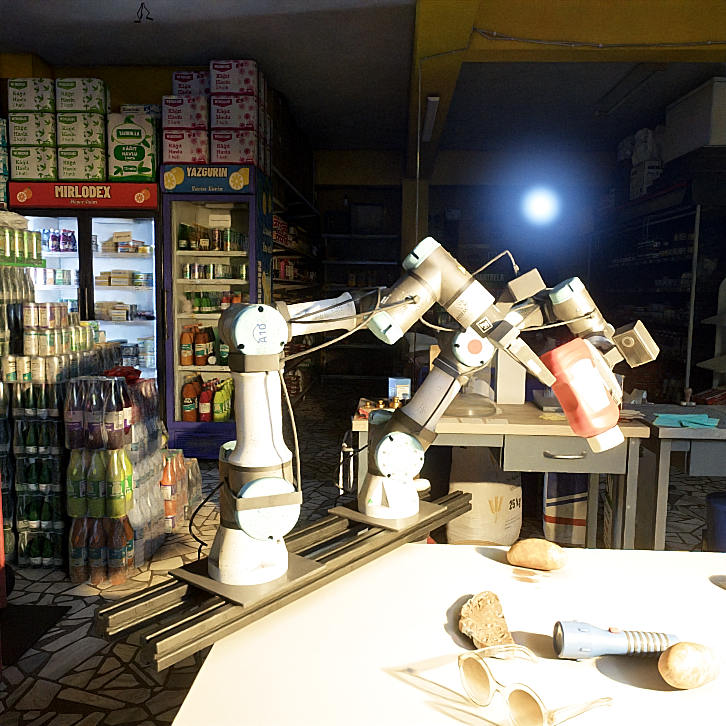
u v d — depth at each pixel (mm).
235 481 920
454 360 1216
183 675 2171
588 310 1221
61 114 4586
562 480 3338
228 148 4567
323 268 9111
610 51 3669
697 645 837
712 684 858
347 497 4072
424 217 7855
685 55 3714
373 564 1220
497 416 2382
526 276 960
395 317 954
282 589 1042
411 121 5225
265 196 4953
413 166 7091
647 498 3033
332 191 9001
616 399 1109
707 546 2526
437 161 8075
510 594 1106
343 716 782
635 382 6564
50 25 4430
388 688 839
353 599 1080
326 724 768
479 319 978
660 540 2289
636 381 6562
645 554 1285
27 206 4657
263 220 4895
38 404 2897
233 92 4523
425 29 3394
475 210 8945
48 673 2171
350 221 9031
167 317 4711
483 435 2279
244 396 911
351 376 8861
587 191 8857
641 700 822
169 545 3269
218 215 4630
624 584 1151
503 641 928
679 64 5003
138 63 5153
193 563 1100
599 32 3633
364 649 930
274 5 4069
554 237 8936
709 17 3601
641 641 903
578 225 7627
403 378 2497
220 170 4542
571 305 1220
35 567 2971
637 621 1021
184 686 2111
